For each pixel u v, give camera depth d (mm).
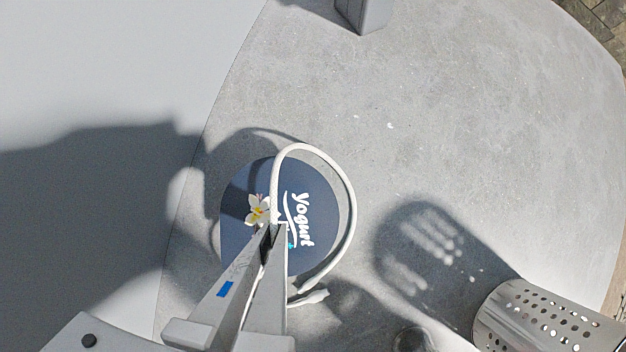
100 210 150
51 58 74
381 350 231
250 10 251
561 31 213
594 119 199
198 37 193
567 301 121
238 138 266
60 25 69
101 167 142
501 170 226
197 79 222
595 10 587
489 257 222
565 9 818
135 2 110
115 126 144
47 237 100
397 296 234
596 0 517
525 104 224
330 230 189
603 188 191
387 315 234
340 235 246
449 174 235
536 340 116
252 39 273
